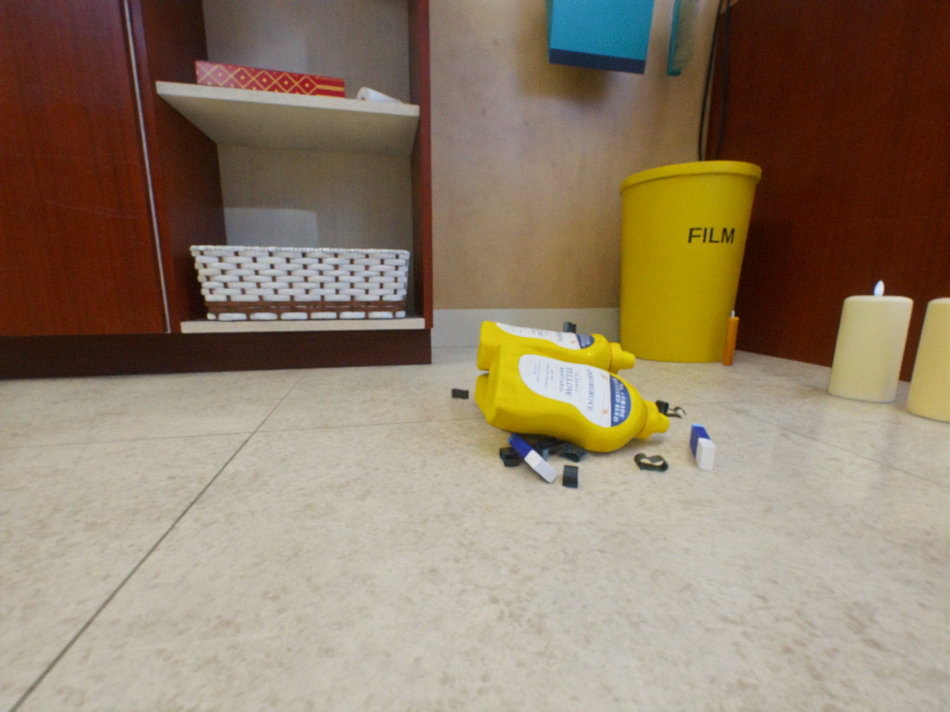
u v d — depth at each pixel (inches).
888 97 28.87
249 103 27.48
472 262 42.40
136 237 26.12
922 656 7.35
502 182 41.56
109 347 28.93
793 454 16.12
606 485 13.56
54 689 6.68
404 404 22.59
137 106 25.36
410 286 41.21
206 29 34.02
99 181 25.20
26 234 24.92
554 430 15.63
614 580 9.21
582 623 8.03
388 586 8.99
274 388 25.92
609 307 46.52
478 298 43.22
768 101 37.73
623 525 11.31
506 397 14.83
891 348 22.66
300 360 31.75
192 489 13.18
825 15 32.71
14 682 6.80
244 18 34.42
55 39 23.57
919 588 9.00
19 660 7.19
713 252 32.71
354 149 36.80
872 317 22.80
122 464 14.98
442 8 37.63
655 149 44.27
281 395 24.30
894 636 7.77
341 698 6.56
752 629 7.91
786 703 6.51
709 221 32.18
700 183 31.67
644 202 34.32
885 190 29.23
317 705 6.45
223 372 30.50
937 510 12.14
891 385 23.06
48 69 23.74
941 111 26.19
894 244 28.82
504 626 7.95
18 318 25.61
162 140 26.64
